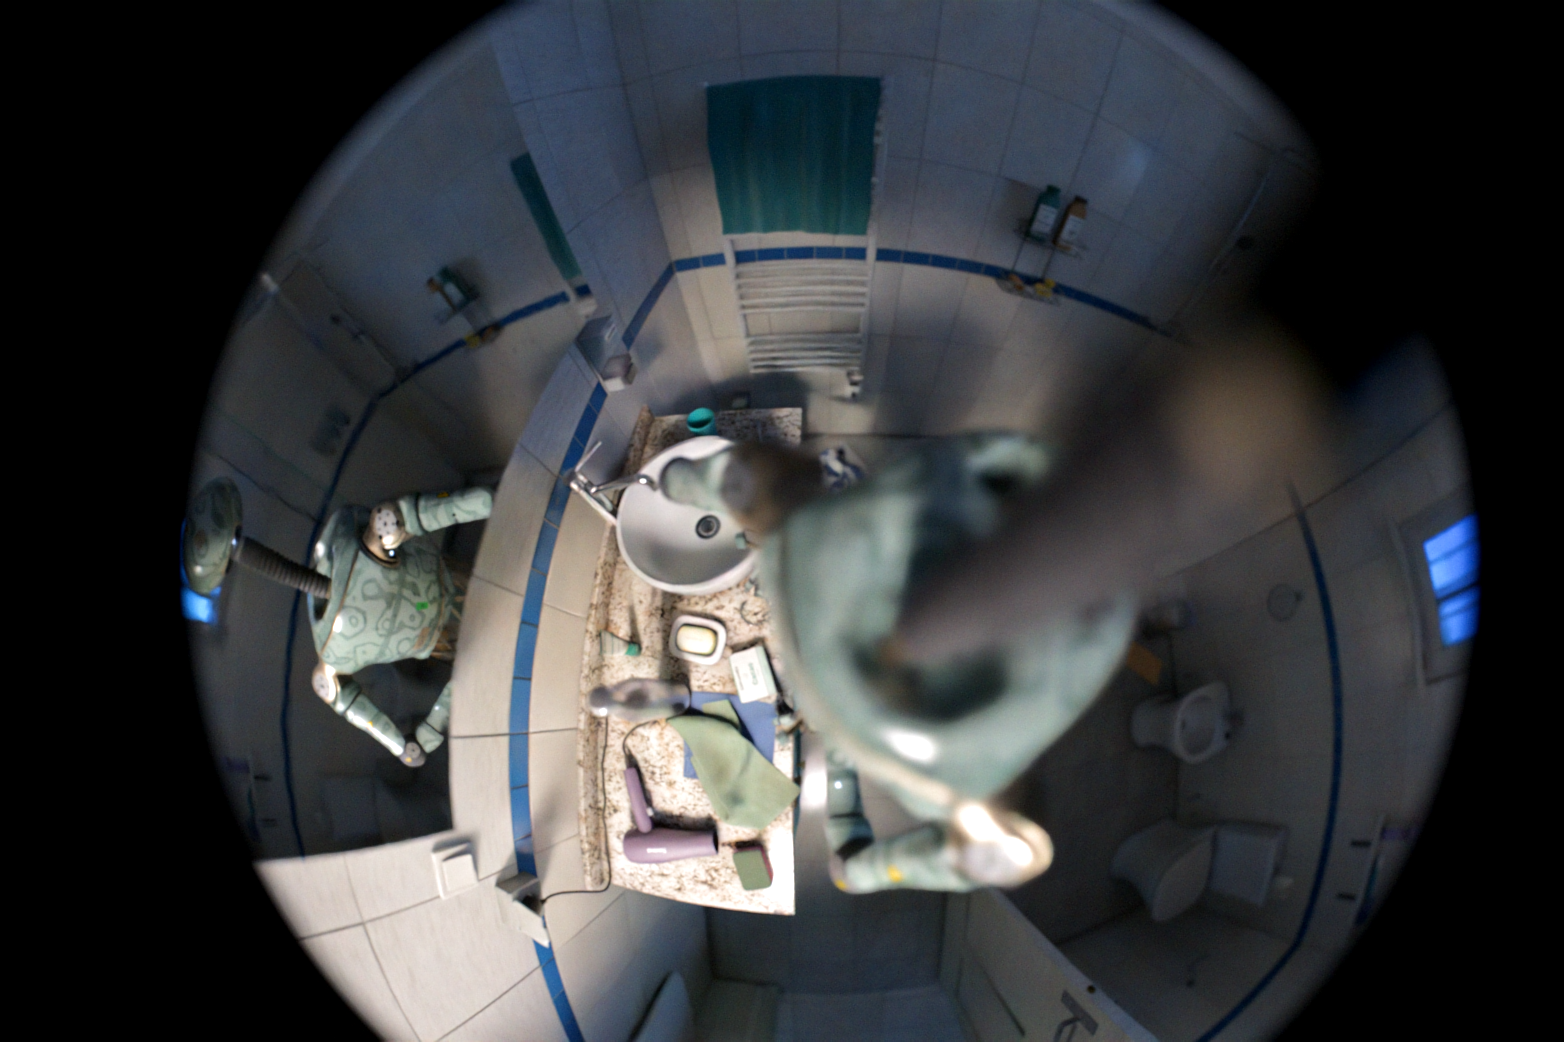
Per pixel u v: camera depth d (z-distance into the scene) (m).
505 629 0.445
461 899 0.190
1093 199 0.561
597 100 0.244
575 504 0.650
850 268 0.912
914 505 0.226
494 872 0.279
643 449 0.909
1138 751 1.308
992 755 0.182
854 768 0.452
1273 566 0.825
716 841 0.594
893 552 0.228
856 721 0.197
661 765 0.647
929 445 0.255
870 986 0.940
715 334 1.241
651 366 0.926
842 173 0.597
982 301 1.067
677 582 0.744
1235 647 1.029
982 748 0.182
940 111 0.430
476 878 0.233
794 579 0.231
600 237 0.518
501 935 0.219
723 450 0.319
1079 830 1.193
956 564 0.119
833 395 1.620
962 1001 0.695
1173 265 0.648
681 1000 0.546
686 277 0.972
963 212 0.741
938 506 0.225
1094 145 0.383
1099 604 0.066
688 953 0.816
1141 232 0.594
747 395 1.560
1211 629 1.204
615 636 0.642
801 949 1.027
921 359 1.385
